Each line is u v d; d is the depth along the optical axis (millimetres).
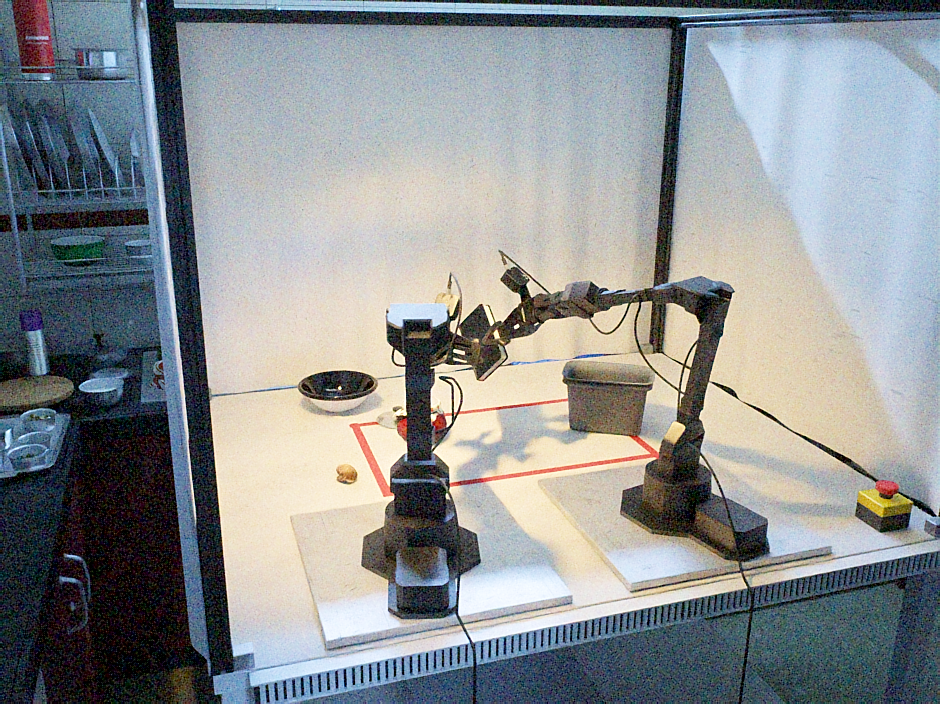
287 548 1621
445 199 2364
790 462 1969
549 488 1812
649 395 2348
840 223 1933
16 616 1545
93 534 2478
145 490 2485
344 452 2008
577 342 2629
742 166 2244
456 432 2115
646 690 2275
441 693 2106
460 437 2088
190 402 1157
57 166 2442
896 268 1799
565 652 2251
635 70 2420
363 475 1900
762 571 1558
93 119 2611
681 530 1638
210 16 2032
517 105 2362
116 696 2587
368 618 1396
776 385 2197
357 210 2308
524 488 1847
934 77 1657
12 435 2190
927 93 1679
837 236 1945
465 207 2401
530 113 2371
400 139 2295
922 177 1705
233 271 2253
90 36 2614
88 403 2413
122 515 2486
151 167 1063
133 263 2619
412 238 2382
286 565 1568
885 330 1845
